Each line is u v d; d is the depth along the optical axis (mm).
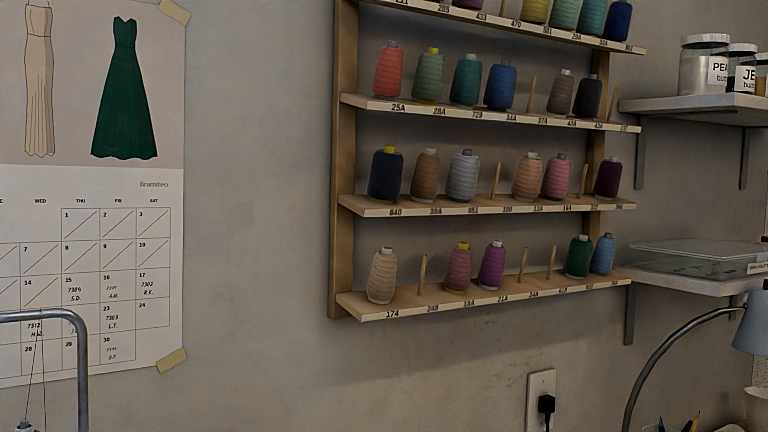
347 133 841
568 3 973
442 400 1006
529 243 1089
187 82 733
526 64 1046
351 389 904
